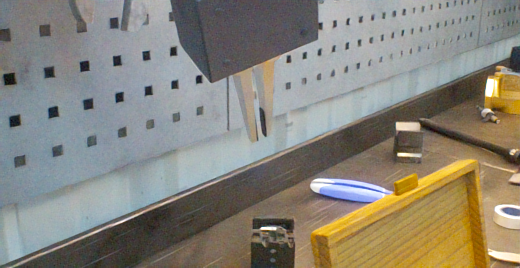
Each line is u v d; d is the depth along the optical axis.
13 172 0.520
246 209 0.797
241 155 0.861
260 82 0.487
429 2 1.108
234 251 0.687
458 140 1.088
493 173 0.930
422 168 0.949
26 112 0.519
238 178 0.769
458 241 0.566
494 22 1.409
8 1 0.486
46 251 0.566
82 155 0.573
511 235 0.729
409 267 0.509
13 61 0.500
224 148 0.829
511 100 1.256
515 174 0.898
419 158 0.967
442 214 0.547
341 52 0.903
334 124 1.041
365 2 0.928
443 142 1.076
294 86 0.825
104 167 0.597
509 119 1.223
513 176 0.894
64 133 0.553
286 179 0.856
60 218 0.641
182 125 0.670
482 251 0.580
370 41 1.025
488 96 1.267
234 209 0.776
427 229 0.529
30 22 0.505
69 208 0.644
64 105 0.547
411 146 0.963
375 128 1.041
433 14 1.133
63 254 0.579
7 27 0.490
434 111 1.233
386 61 1.022
